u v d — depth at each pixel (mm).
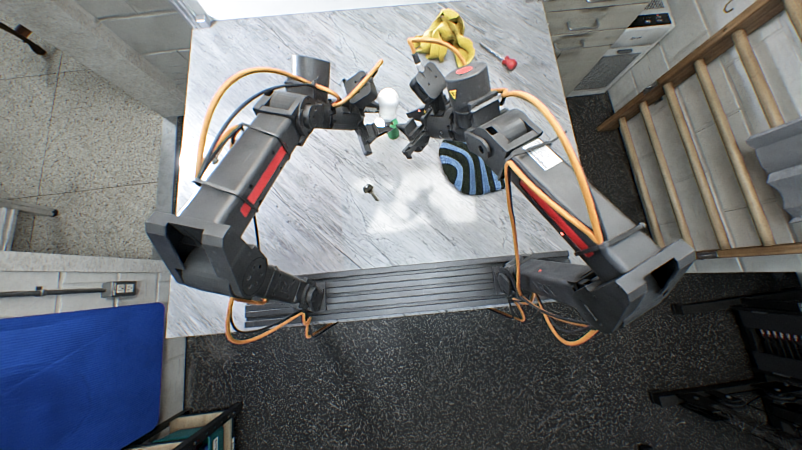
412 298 695
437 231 771
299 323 722
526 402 1474
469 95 388
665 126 1488
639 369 1505
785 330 1284
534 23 914
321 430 1450
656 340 1535
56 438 892
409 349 1531
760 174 1116
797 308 1284
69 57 1934
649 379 1494
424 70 425
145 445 1136
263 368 1514
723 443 1429
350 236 769
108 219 1690
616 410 1464
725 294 1585
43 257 964
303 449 1433
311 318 686
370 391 1488
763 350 1430
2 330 803
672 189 1378
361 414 1465
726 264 1275
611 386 1488
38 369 870
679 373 1500
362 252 759
